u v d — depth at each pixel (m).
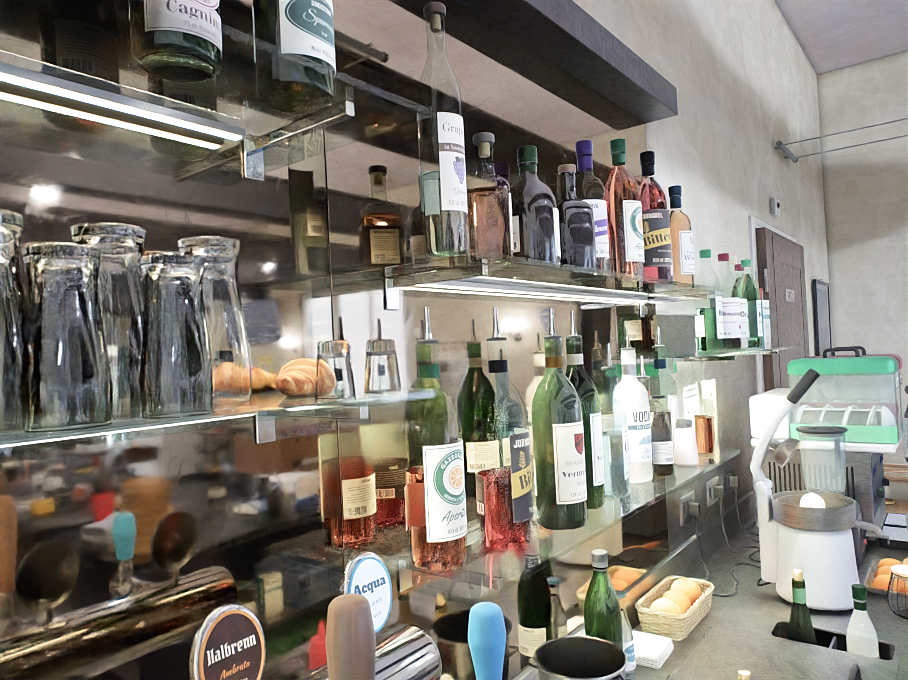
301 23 0.682
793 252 3.261
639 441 1.377
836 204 4.463
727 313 1.929
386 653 0.660
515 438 0.954
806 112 4.109
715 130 2.468
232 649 0.538
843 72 4.424
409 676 0.657
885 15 3.708
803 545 1.689
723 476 2.299
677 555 1.881
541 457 1.063
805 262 3.820
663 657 1.447
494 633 0.559
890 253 4.276
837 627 1.574
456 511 0.885
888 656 1.489
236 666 0.538
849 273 4.422
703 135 2.343
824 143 4.501
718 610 1.705
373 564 0.673
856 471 2.159
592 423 1.173
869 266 4.349
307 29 0.685
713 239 2.376
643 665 1.436
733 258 2.046
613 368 1.283
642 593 1.669
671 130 2.073
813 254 4.051
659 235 1.477
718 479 2.239
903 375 4.243
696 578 1.940
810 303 3.883
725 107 2.597
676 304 2.028
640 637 1.521
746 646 1.475
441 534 0.874
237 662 0.539
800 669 1.363
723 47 2.618
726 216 2.529
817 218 4.241
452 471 0.884
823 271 4.326
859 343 4.392
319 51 0.693
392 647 0.671
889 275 4.281
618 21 1.775
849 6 3.585
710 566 2.036
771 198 3.138
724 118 2.577
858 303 4.392
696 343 1.705
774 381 2.798
